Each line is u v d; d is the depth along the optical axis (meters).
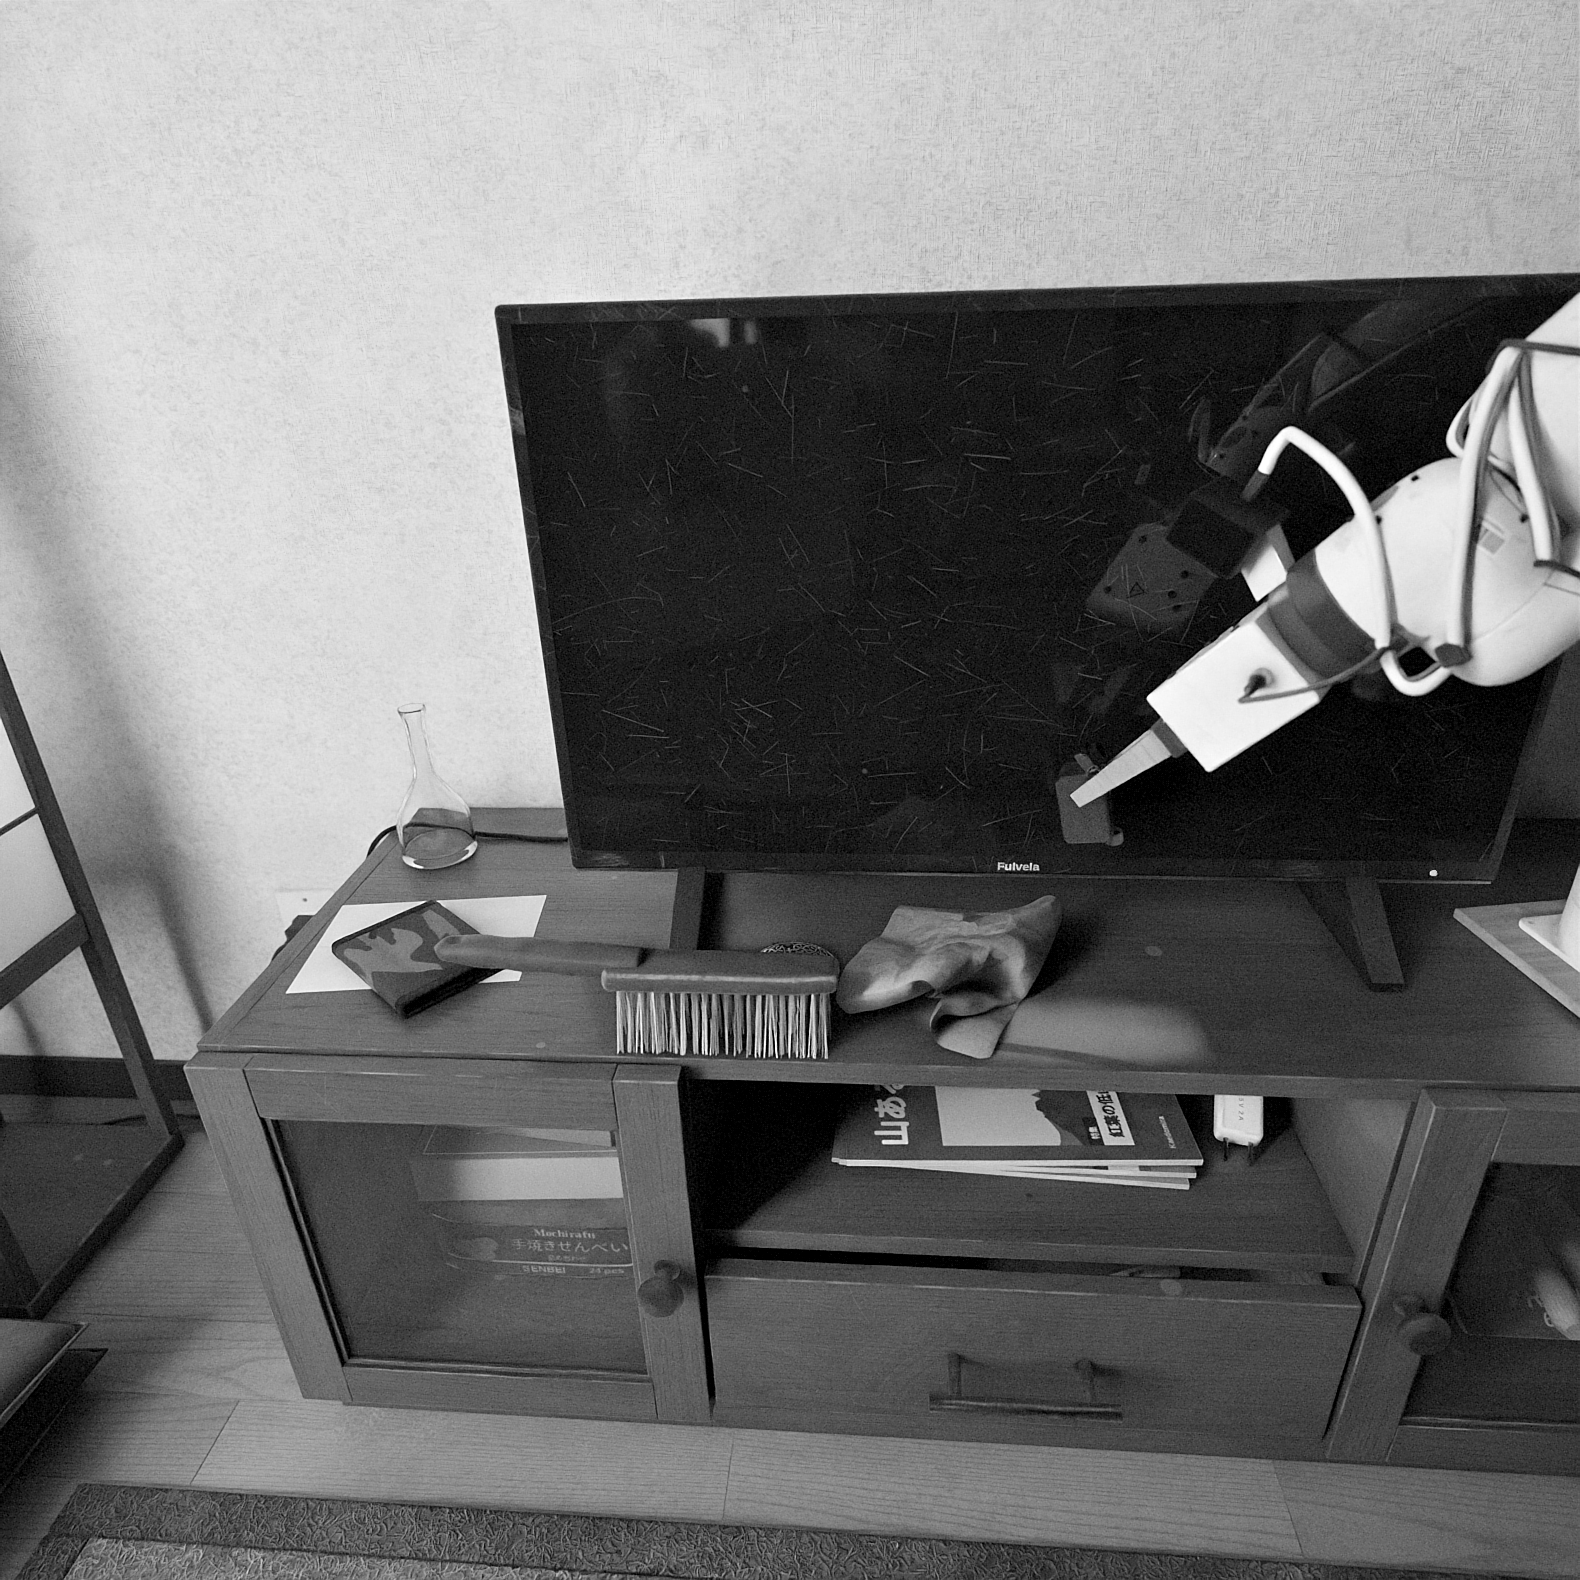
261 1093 0.729
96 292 0.895
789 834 0.820
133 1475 0.879
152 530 0.984
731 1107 0.915
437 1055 0.728
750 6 0.772
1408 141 0.778
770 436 0.690
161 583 1.007
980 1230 0.788
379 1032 0.747
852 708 0.770
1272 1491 0.842
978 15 0.764
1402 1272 0.721
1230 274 0.824
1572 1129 0.657
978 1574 0.787
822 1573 0.790
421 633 1.009
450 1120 0.727
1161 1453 0.872
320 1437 0.904
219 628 1.023
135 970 1.220
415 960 0.801
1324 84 0.767
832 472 0.697
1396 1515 0.823
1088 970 0.791
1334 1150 0.797
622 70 0.796
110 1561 0.811
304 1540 0.821
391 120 0.822
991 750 0.776
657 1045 0.725
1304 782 0.768
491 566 0.974
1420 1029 0.719
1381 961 0.763
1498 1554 0.796
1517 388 0.519
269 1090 0.727
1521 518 0.515
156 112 0.832
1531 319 0.627
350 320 0.889
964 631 0.738
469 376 0.902
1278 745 0.757
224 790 1.103
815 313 0.657
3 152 0.853
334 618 1.009
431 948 0.815
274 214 0.858
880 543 0.715
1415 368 0.644
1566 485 0.532
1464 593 0.528
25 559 1.007
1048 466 0.685
